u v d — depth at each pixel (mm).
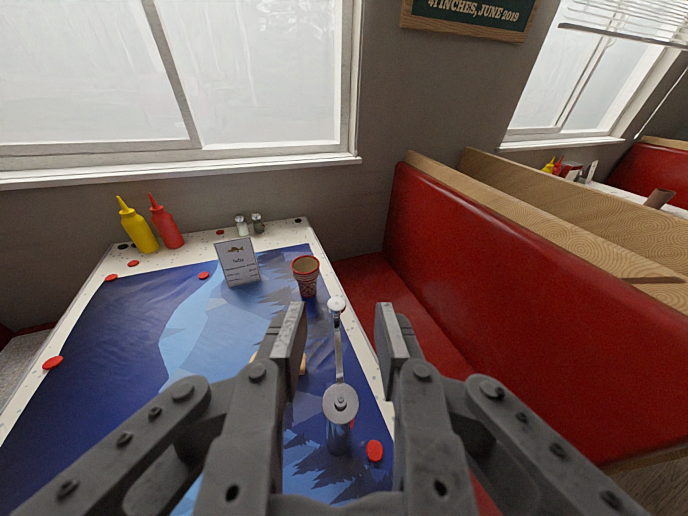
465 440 68
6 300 849
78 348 544
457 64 948
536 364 640
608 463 533
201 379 68
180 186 839
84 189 746
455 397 70
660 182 1674
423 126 1055
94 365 515
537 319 612
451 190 820
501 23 898
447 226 847
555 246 563
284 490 376
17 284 832
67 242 813
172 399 62
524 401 698
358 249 1365
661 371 424
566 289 537
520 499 60
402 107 968
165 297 673
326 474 393
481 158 1109
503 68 1033
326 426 334
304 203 1061
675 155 1593
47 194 721
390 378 82
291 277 761
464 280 823
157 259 801
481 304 774
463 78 992
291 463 402
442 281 933
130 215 745
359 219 1235
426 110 1015
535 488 62
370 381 516
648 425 455
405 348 83
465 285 823
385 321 97
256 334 593
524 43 1002
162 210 775
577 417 571
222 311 643
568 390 577
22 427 425
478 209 721
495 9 861
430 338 935
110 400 464
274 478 51
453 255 848
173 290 695
